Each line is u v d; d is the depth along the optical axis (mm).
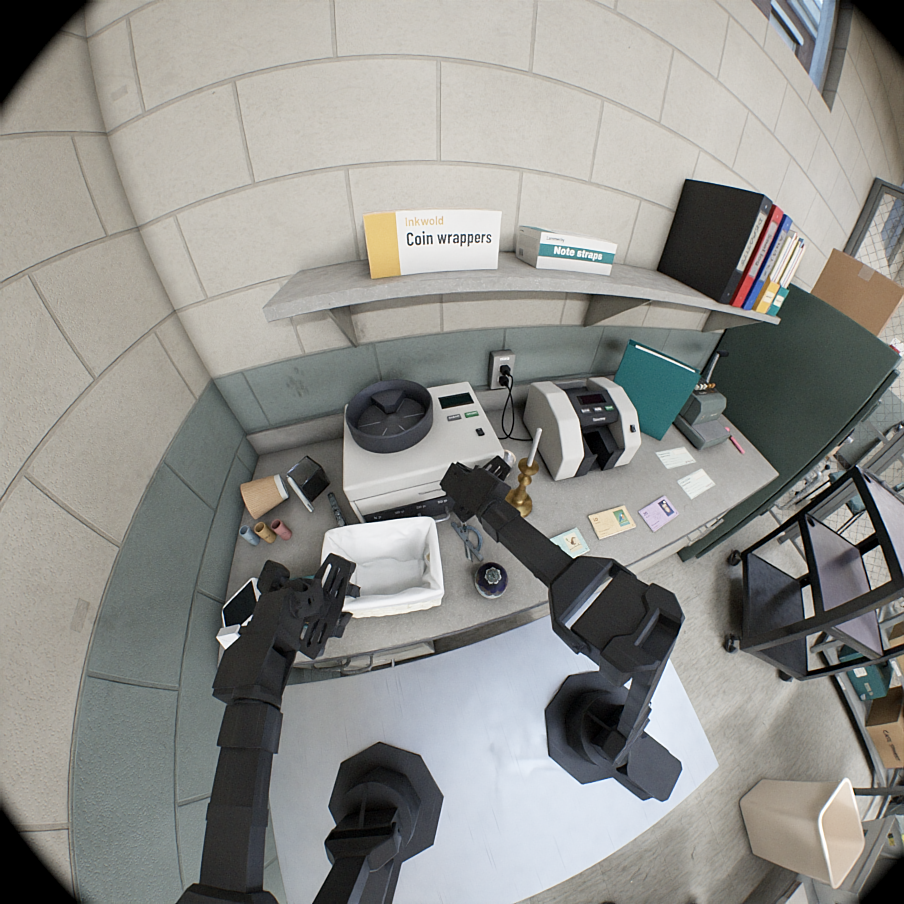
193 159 263
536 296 720
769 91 274
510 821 293
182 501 436
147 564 314
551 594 257
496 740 389
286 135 309
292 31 178
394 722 402
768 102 300
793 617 993
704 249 544
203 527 489
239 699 149
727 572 1415
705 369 1170
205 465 531
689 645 1154
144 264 323
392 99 321
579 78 329
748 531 1611
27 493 125
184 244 358
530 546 314
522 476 632
